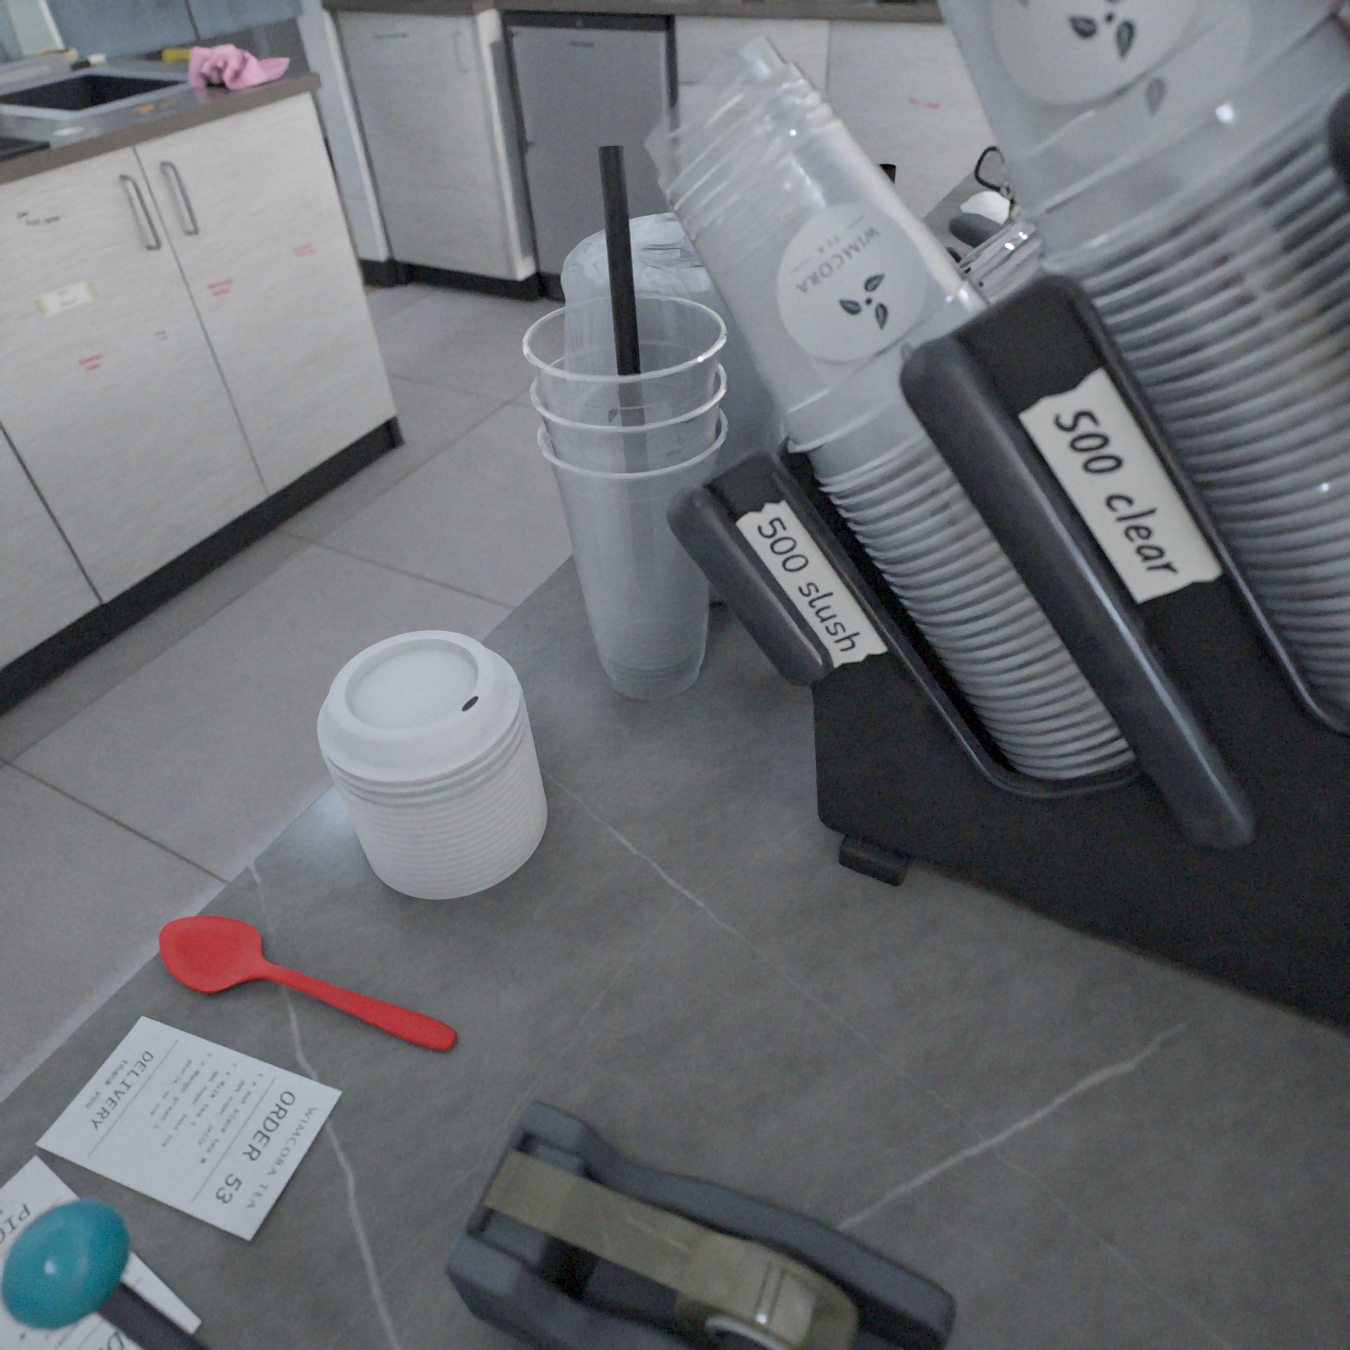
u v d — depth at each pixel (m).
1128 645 0.310
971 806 0.404
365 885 0.469
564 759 0.525
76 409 1.855
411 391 2.950
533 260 3.370
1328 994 0.371
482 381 2.978
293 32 4.519
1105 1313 0.323
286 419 2.299
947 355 0.282
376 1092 0.392
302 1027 0.415
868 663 0.383
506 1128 0.378
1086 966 0.418
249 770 1.783
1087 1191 0.351
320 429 2.399
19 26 2.328
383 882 0.470
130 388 1.938
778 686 0.560
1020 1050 0.392
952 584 0.358
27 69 2.123
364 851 0.472
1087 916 0.410
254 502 2.287
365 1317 0.333
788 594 0.380
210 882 1.595
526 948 0.438
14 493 1.807
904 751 0.403
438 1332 0.328
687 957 0.431
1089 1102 0.375
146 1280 0.343
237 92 1.960
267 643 2.061
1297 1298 0.323
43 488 1.844
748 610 0.380
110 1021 0.421
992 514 0.303
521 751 0.446
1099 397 0.275
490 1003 0.419
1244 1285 0.327
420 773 0.406
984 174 1.289
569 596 0.635
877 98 2.522
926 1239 0.342
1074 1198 0.350
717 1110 0.380
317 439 2.400
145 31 2.625
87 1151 0.378
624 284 0.457
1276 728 0.312
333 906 0.461
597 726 0.543
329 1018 0.417
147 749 1.838
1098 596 0.305
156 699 1.944
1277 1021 0.395
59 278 1.759
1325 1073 0.379
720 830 0.484
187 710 1.915
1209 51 0.239
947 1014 0.405
